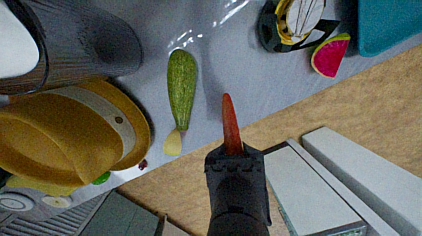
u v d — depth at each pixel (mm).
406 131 1584
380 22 222
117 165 337
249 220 92
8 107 164
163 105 273
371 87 1256
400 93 1311
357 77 1196
